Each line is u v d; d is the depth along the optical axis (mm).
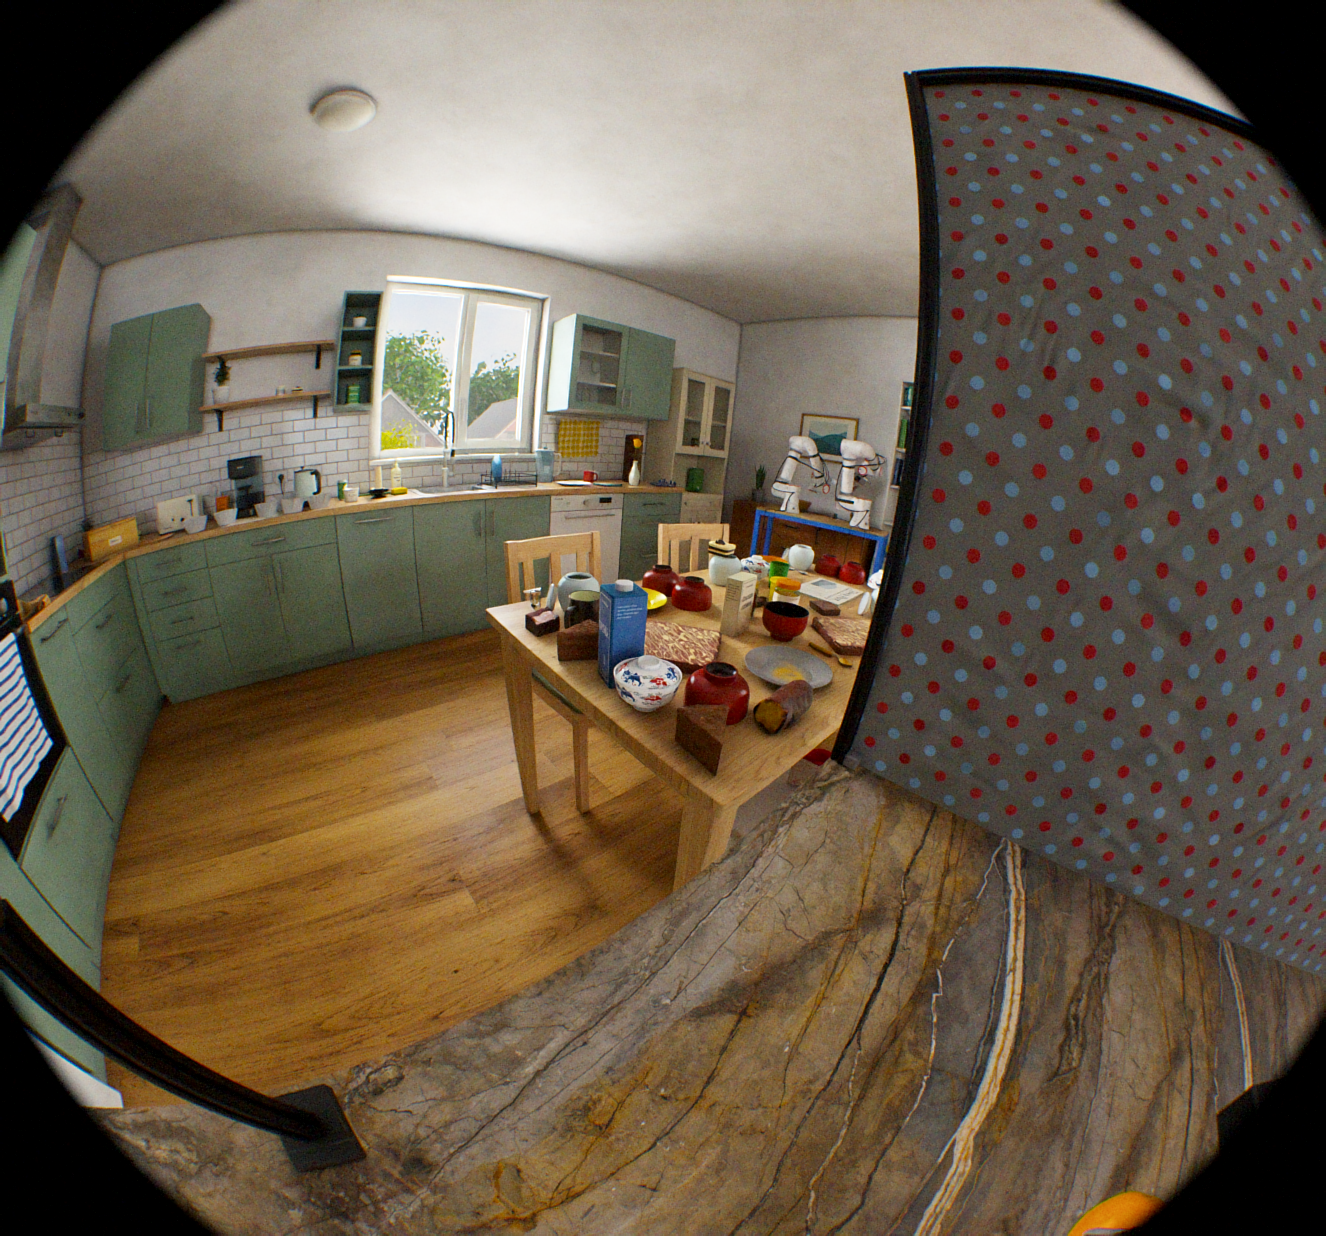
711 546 1482
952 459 384
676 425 3432
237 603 1512
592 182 1492
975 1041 180
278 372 1604
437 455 2681
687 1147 137
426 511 2160
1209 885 163
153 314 681
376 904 907
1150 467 225
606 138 1110
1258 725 144
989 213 246
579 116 935
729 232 2013
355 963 712
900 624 471
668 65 639
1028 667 364
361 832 1129
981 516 376
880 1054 193
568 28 418
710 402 3562
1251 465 126
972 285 301
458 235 1922
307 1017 505
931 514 417
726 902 343
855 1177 99
